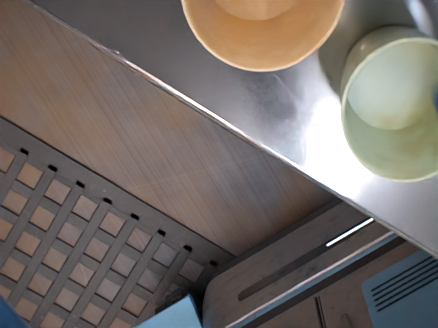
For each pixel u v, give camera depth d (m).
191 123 1.470
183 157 1.487
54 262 1.539
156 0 0.548
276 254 1.405
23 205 1.507
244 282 1.392
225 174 1.497
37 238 1.521
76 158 1.484
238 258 1.482
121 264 1.542
